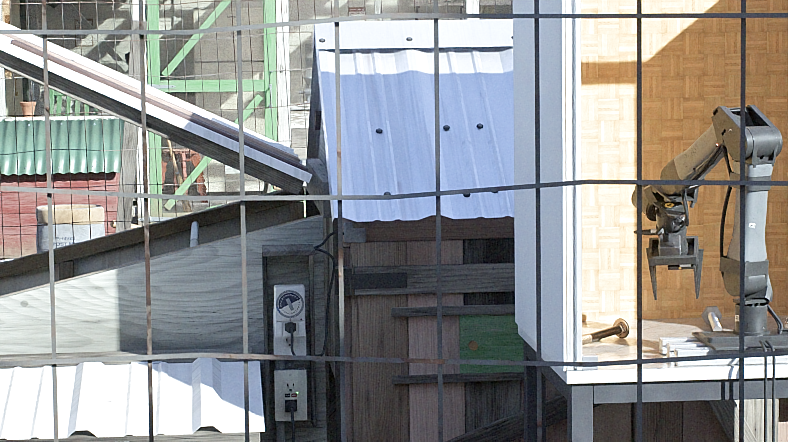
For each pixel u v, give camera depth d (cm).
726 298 430.6
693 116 426.0
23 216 1238.7
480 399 459.3
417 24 494.4
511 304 457.2
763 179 374.0
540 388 100.9
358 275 451.5
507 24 496.1
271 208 536.9
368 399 456.8
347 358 102.0
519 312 420.4
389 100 473.8
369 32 490.9
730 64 425.6
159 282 451.7
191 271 452.1
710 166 388.3
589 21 422.0
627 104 424.5
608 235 426.9
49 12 1751.4
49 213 103.2
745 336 375.6
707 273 429.7
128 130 850.0
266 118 1439.0
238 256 452.8
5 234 1238.7
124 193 102.5
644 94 424.6
